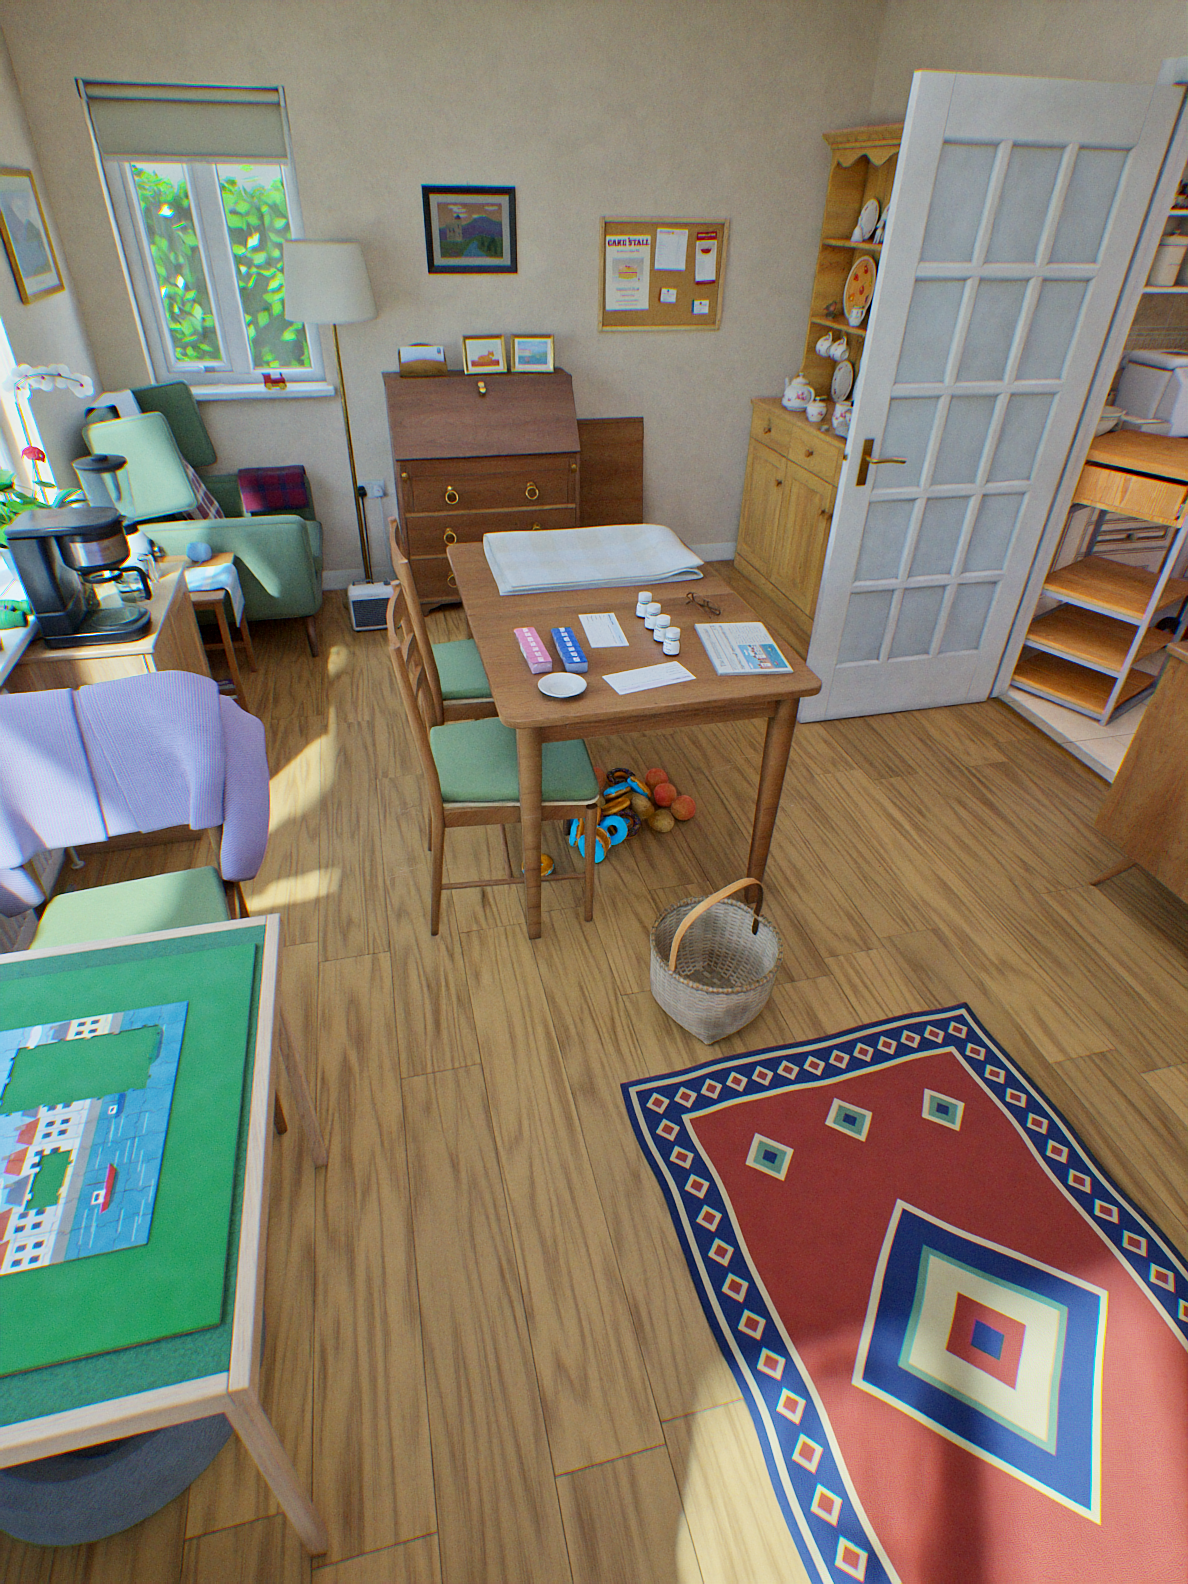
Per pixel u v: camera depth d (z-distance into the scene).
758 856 2.415
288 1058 1.612
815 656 3.210
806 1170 1.829
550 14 3.359
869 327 2.592
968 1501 1.365
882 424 2.752
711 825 2.833
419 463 3.775
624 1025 2.148
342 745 3.204
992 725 3.399
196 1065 1.212
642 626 2.328
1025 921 2.478
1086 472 3.123
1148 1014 2.201
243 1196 1.062
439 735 2.384
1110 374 2.890
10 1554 1.297
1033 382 2.797
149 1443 1.302
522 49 3.399
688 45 3.519
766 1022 2.163
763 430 4.177
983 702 3.553
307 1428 1.438
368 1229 1.717
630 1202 1.771
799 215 3.978
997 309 2.645
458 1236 1.708
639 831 2.801
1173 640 3.520
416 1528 1.332
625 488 4.440
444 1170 1.823
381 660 3.784
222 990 1.325
